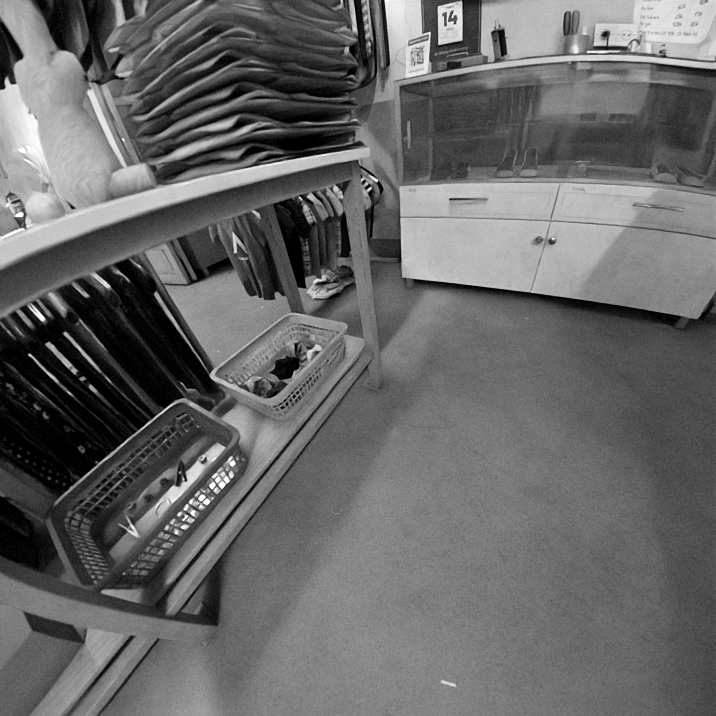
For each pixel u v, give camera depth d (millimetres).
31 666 255
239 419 689
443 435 802
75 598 261
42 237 181
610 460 663
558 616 449
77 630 352
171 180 478
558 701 352
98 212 210
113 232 239
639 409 763
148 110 427
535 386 896
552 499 618
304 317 845
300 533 639
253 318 1554
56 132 253
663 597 424
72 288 560
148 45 342
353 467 760
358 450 800
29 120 3441
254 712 393
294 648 469
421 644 454
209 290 2029
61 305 536
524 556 539
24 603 208
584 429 745
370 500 682
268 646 474
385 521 638
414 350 1132
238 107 334
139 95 385
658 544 498
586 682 362
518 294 1384
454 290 1501
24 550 550
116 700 389
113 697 393
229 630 498
